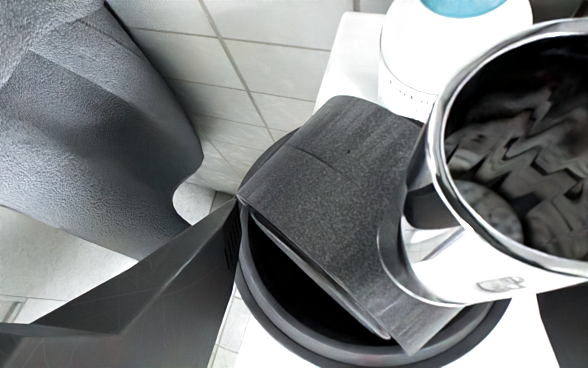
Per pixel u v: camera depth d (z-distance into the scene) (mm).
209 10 392
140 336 86
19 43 321
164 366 94
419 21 174
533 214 71
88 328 83
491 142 63
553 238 64
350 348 123
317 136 111
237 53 448
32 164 415
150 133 627
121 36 429
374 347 122
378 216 98
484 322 130
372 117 104
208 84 545
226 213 118
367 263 97
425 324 102
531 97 51
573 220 59
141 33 475
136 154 646
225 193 1187
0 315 676
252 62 456
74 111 506
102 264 801
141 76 467
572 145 54
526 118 55
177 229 643
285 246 109
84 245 730
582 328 83
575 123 51
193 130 649
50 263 685
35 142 417
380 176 99
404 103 208
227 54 457
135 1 417
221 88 544
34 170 419
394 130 101
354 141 104
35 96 445
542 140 58
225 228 115
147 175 684
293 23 370
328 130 110
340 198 101
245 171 896
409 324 100
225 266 116
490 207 77
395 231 66
